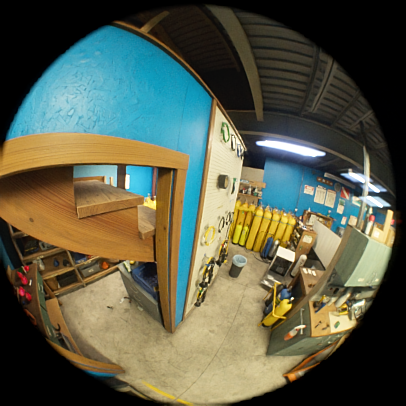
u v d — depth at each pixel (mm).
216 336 957
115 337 635
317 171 2441
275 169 3242
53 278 706
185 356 632
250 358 510
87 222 312
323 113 657
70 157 142
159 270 650
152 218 710
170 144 406
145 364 398
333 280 485
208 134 607
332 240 1234
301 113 933
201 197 698
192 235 751
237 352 657
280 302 988
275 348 476
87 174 1477
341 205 2002
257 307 1400
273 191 3400
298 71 332
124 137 253
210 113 572
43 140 71
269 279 1896
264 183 3382
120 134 240
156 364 441
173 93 323
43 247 629
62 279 833
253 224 3123
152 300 902
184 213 608
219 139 774
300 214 2985
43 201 155
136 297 1178
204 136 589
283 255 1977
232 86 1456
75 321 492
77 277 1162
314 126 963
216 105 577
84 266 1450
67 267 947
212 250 1316
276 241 2659
